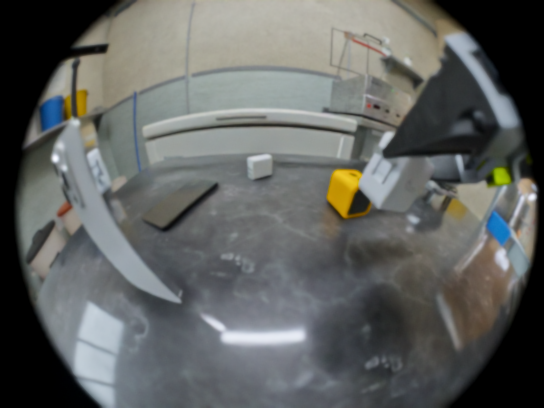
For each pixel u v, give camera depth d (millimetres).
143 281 82
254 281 128
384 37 509
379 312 97
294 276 133
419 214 227
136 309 82
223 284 122
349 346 78
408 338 68
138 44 396
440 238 167
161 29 390
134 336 61
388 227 193
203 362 65
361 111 595
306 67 837
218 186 273
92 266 94
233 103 990
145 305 88
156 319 82
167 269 125
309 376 62
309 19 539
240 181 292
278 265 143
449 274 108
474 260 109
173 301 100
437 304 84
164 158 559
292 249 160
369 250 158
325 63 807
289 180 303
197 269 131
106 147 886
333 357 72
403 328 78
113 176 1079
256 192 258
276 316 102
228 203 227
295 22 567
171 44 542
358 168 413
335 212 219
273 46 717
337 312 103
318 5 420
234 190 261
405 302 99
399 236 177
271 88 942
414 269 128
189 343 74
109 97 617
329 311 104
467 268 103
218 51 695
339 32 599
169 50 576
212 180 275
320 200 245
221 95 936
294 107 1047
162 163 414
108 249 61
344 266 142
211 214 203
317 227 191
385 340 74
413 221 207
